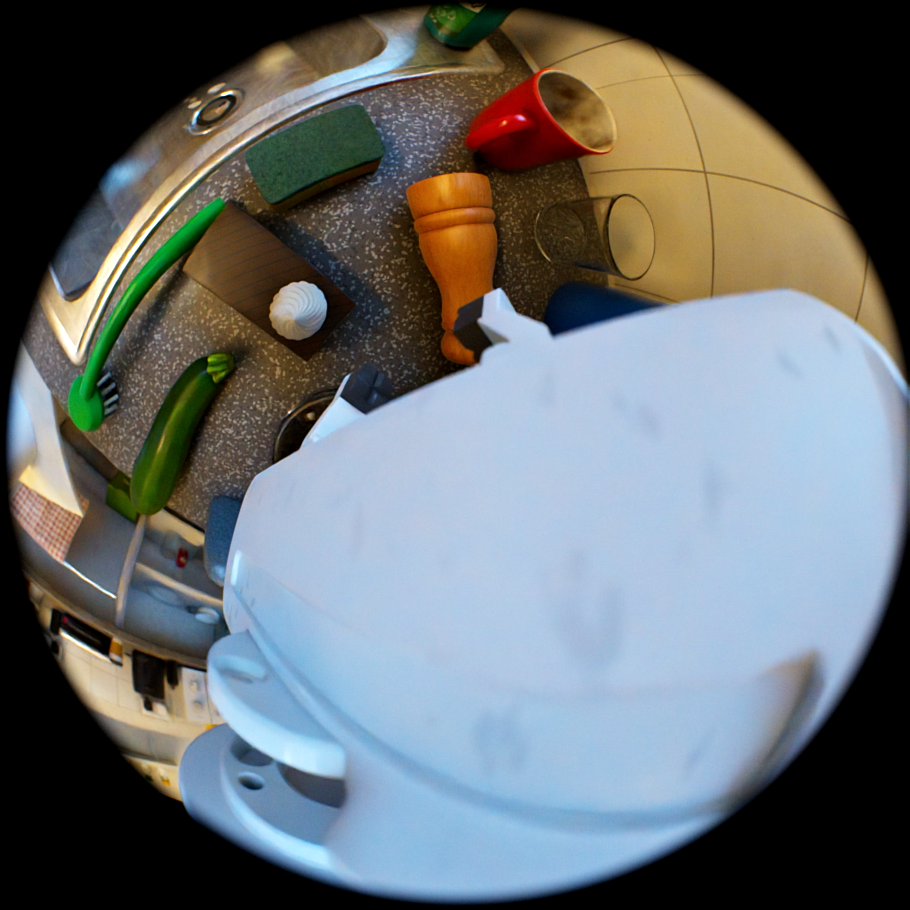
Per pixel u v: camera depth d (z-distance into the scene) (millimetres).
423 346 220
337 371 198
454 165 119
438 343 224
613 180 128
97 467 419
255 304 108
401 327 200
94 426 59
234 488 206
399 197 127
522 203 159
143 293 55
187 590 643
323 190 99
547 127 60
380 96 50
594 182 147
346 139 65
